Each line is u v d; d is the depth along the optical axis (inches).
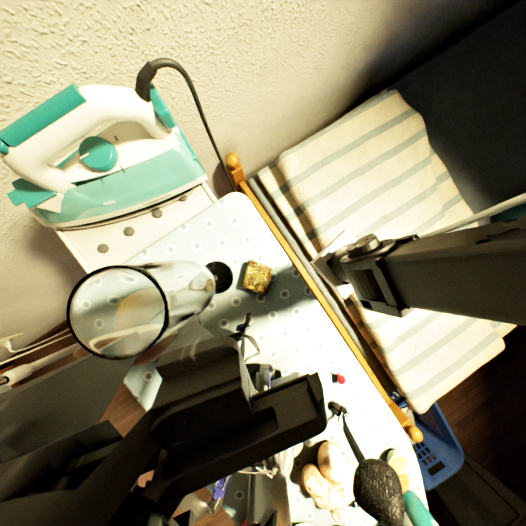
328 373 12.93
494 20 31.49
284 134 28.46
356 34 19.56
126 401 45.37
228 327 12.33
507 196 32.49
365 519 13.44
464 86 31.50
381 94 27.41
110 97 7.08
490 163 32.31
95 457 2.06
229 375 2.36
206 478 2.21
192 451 2.46
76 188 9.30
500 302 3.85
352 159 26.27
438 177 28.35
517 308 3.65
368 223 26.71
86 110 6.91
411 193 27.06
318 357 12.85
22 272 20.64
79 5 8.30
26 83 9.31
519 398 53.59
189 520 2.40
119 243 12.49
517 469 54.17
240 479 12.66
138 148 9.38
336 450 12.08
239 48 13.87
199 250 12.05
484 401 52.76
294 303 12.62
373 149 26.45
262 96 19.25
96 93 6.84
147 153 9.42
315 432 2.46
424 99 31.04
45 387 3.03
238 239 12.22
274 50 15.65
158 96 8.07
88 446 2.28
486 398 52.78
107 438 2.54
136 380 11.97
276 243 12.43
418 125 26.76
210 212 12.04
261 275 11.70
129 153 9.35
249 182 29.42
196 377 2.43
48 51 8.87
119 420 45.37
